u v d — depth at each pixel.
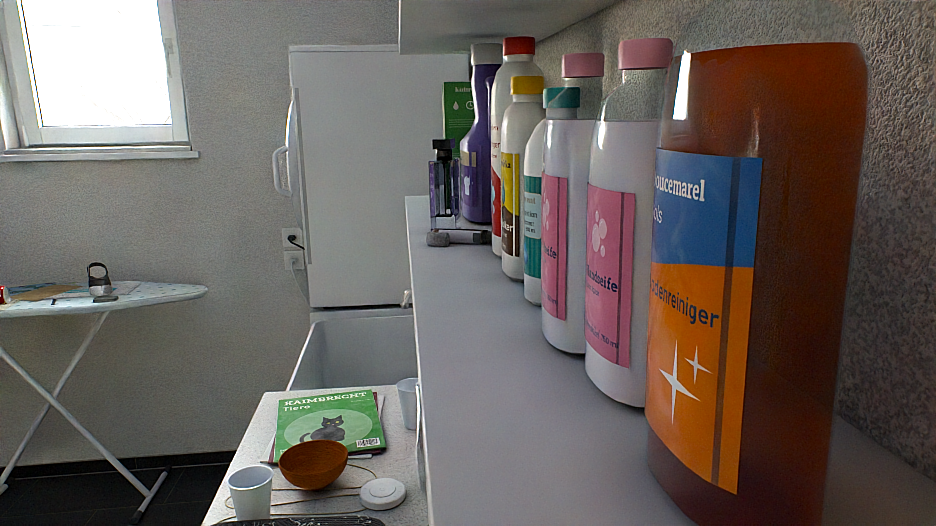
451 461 0.357
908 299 0.360
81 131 2.734
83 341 2.634
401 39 1.106
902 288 0.364
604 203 0.401
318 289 2.197
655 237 0.313
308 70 2.043
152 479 2.905
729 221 0.253
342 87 2.063
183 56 2.634
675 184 0.286
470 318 0.600
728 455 0.270
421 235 1.004
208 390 2.946
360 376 2.219
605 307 0.411
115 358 2.874
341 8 2.649
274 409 1.483
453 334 0.558
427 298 0.667
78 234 2.746
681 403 0.292
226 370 2.933
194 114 2.685
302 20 2.645
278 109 2.711
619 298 0.397
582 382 0.455
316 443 1.227
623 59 0.394
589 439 0.377
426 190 2.159
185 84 2.657
